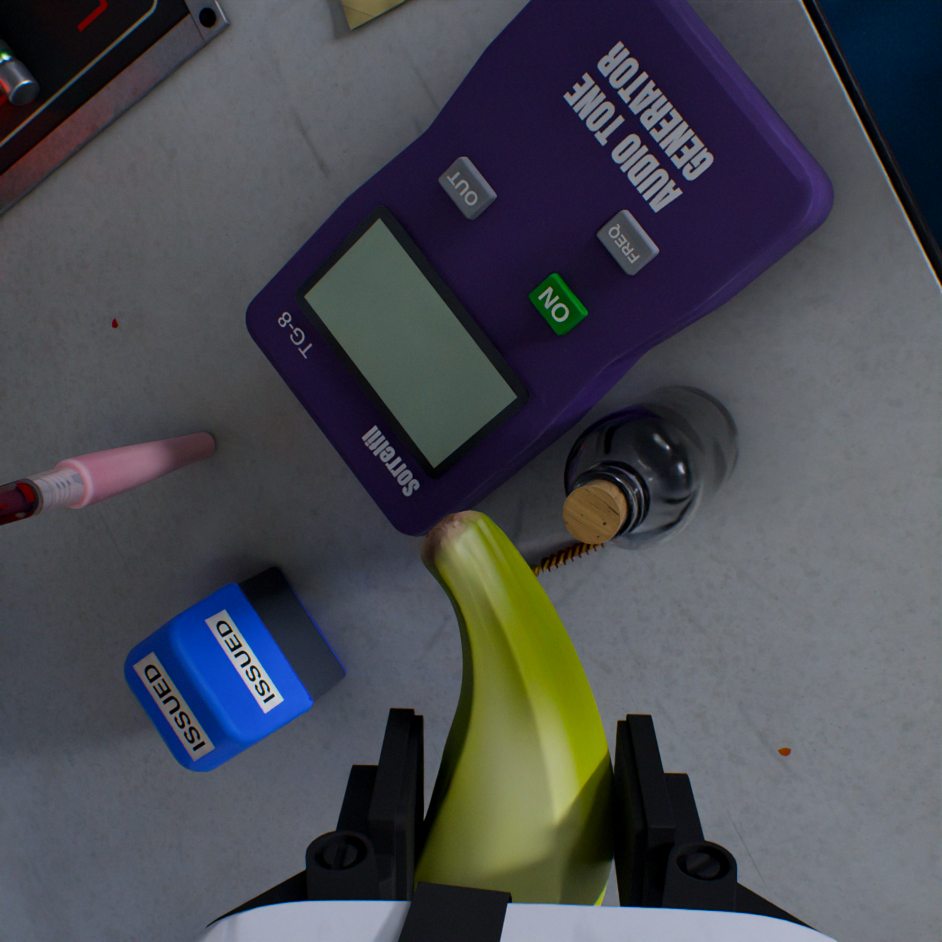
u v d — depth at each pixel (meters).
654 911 0.154
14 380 0.469
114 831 0.505
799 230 0.288
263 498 0.429
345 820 0.204
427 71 0.364
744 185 0.287
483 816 0.205
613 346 0.311
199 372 0.428
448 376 0.331
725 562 0.360
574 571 0.382
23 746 0.518
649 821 0.192
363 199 0.332
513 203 0.314
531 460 0.380
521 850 0.204
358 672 0.429
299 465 0.419
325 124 0.383
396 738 0.216
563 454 0.374
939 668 0.340
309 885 0.179
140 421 0.446
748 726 0.369
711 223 0.293
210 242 0.413
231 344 0.419
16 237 0.451
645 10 0.288
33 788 0.521
